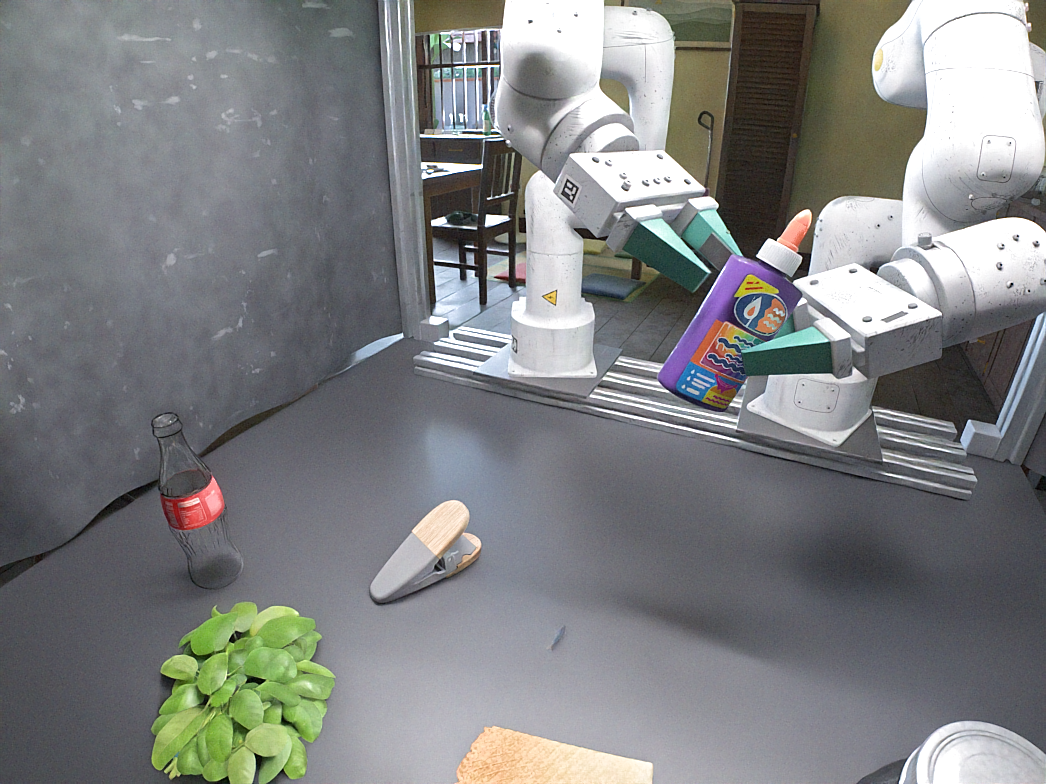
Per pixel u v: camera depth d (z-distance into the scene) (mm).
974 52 333
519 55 371
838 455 656
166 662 410
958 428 2090
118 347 565
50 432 514
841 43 3410
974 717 367
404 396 834
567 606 488
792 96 3358
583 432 747
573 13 367
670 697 406
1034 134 316
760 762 356
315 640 436
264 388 781
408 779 350
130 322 570
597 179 364
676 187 404
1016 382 652
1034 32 2822
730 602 488
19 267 463
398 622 470
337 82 790
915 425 709
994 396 2130
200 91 588
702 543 558
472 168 3391
